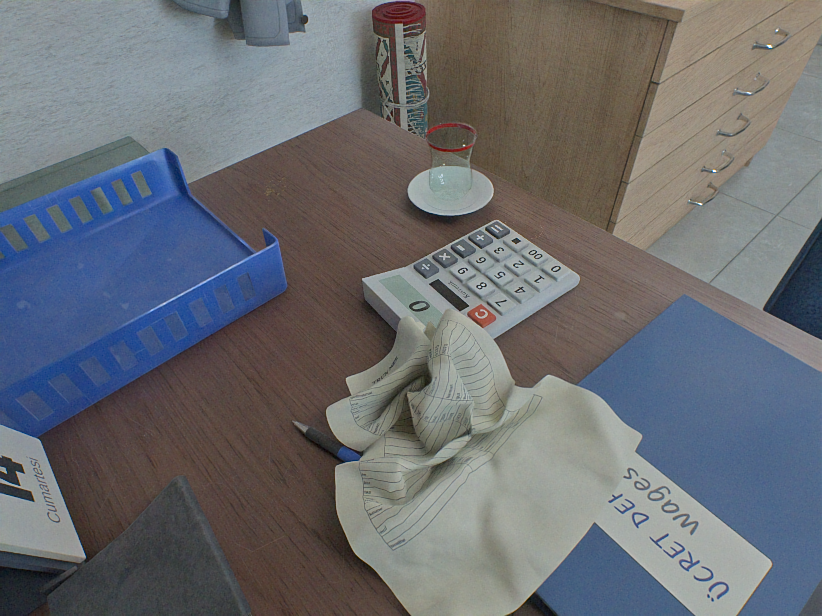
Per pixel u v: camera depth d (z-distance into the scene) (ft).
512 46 4.037
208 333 1.636
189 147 3.911
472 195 2.091
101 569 1.026
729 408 1.324
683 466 1.224
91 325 1.688
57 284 1.831
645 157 3.865
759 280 5.147
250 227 2.031
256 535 1.221
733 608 1.021
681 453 1.246
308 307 1.721
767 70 4.768
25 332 1.679
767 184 6.233
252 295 1.687
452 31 4.404
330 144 2.442
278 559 1.182
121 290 1.796
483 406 1.305
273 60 4.000
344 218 2.046
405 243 1.926
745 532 1.117
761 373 1.392
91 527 1.250
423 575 1.133
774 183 6.241
